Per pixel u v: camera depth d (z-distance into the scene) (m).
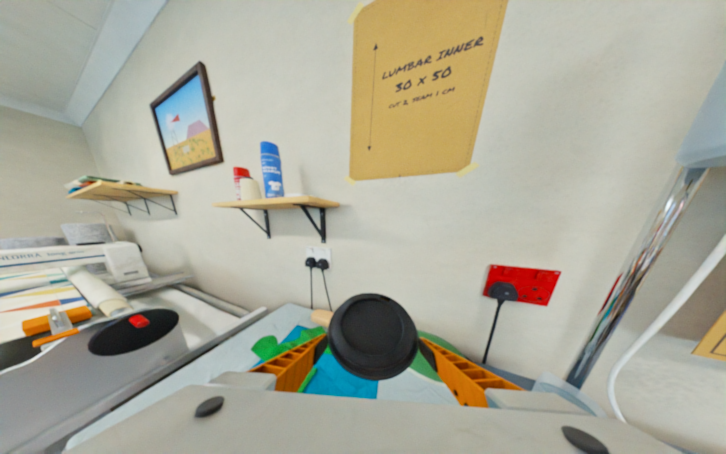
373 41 0.363
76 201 1.463
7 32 0.756
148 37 0.711
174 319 0.448
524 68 0.281
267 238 0.693
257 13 0.466
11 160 1.216
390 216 0.446
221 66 0.573
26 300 0.575
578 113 0.268
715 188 0.233
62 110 1.300
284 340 0.440
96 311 0.770
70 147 1.410
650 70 0.232
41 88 1.081
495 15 0.279
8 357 0.705
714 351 0.229
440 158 0.363
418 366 0.320
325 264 0.560
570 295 0.328
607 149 0.265
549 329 0.356
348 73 0.403
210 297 0.859
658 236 0.208
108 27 0.726
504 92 0.298
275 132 0.543
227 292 1.000
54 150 1.351
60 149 1.373
